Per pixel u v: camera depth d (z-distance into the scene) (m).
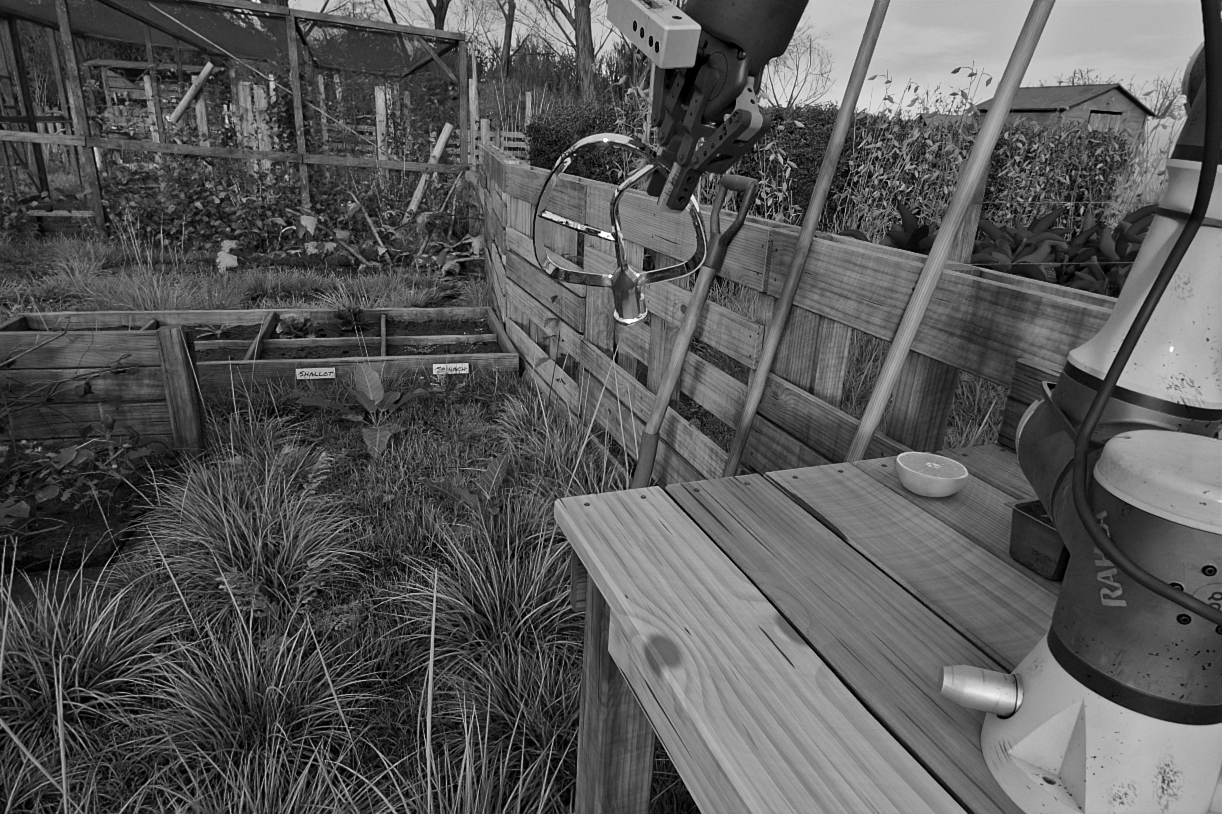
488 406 3.257
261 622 1.804
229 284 4.927
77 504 2.081
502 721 1.422
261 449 2.493
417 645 1.724
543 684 1.548
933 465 0.798
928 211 6.934
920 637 0.570
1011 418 0.929
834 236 1.500
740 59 0.498
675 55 0.464
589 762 0.800
